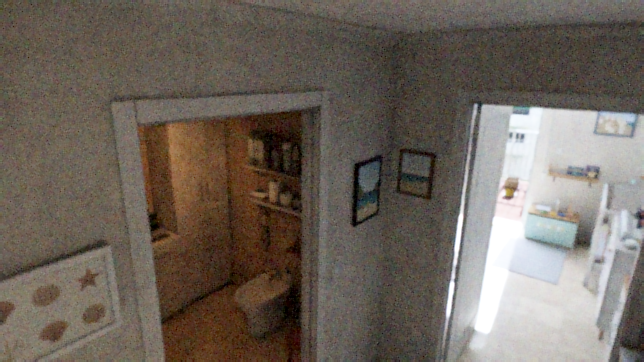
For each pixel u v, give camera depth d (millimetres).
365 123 2251
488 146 2609
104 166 1109
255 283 3477
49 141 987
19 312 981
